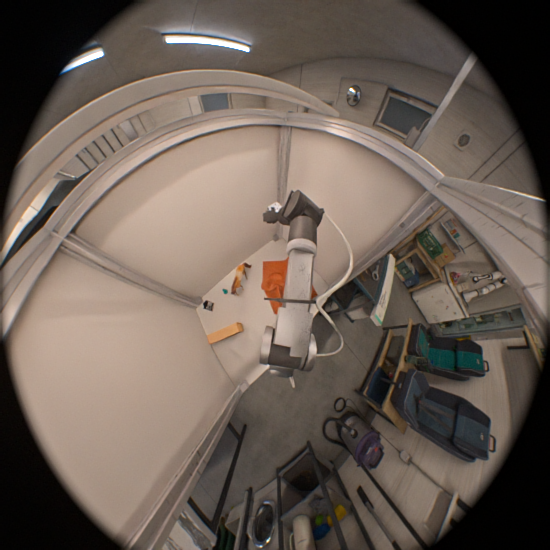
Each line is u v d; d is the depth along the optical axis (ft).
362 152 0.543
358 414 2.418
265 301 2.012
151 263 0.821
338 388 2.984
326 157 0.819
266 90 0.211
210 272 1.774
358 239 1.116
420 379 1.134
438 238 2.605
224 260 1.873
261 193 1.454
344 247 1.372
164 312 1.000
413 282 4.252
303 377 3.234
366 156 0.540
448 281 2.107
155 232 0.707
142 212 0.511
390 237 0.691
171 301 1.250
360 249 1.162
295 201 0.544
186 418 0.464
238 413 2.584
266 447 2.057
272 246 2.534
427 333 1.729
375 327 3.903
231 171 0.928
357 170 0.680
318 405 2.763
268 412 2.677
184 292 1.521
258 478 1.408
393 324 3.900
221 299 1.986
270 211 0.976
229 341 1.691
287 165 1.222
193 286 1.625
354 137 0.461
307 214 0.546
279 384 3.129
